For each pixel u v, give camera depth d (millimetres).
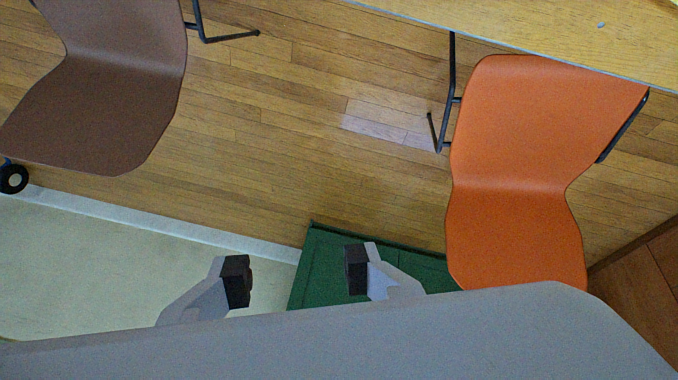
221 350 91
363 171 1695
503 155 950
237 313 2034
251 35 1164
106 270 2044
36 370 87
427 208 1830
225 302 136
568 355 87
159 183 2050
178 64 892
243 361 87
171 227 2293
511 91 798
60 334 1789
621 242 1788
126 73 905
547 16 426
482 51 1163
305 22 1184
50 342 95
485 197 1024
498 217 990
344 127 1505
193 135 1694
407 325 97
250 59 1326
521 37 449
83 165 771
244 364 87
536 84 776
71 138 801
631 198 1550
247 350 90
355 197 1857
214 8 1198
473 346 90
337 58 1266
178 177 1975
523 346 90
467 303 104
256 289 2151
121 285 2006
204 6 1198
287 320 100
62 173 2135
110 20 831
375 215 1949
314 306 1715
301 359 88
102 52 902
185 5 1206
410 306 103
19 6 1312
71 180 2180
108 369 86
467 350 89
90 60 908
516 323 96
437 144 986
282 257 2312
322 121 1499
